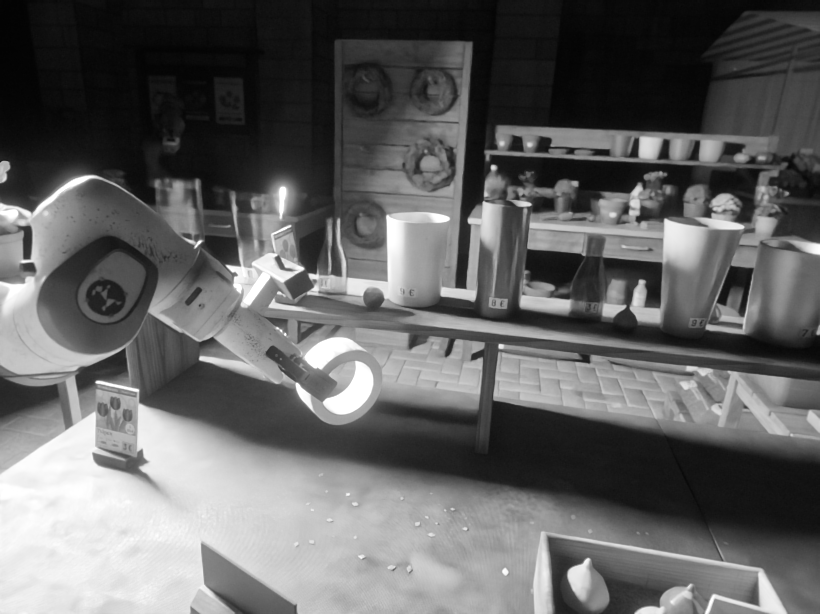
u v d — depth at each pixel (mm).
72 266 456
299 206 3186
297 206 3165
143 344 1062
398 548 732
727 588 624
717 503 853
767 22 6295
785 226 5630
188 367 1225
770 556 748
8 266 1202
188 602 637
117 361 2944
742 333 921
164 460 896
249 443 954
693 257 831
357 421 1041
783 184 5567
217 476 863
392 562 709
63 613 615
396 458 930
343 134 3223
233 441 958
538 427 1049
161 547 716
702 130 7718
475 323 910
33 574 665
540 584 617
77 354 457
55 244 468
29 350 468
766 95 7469
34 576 662
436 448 965
